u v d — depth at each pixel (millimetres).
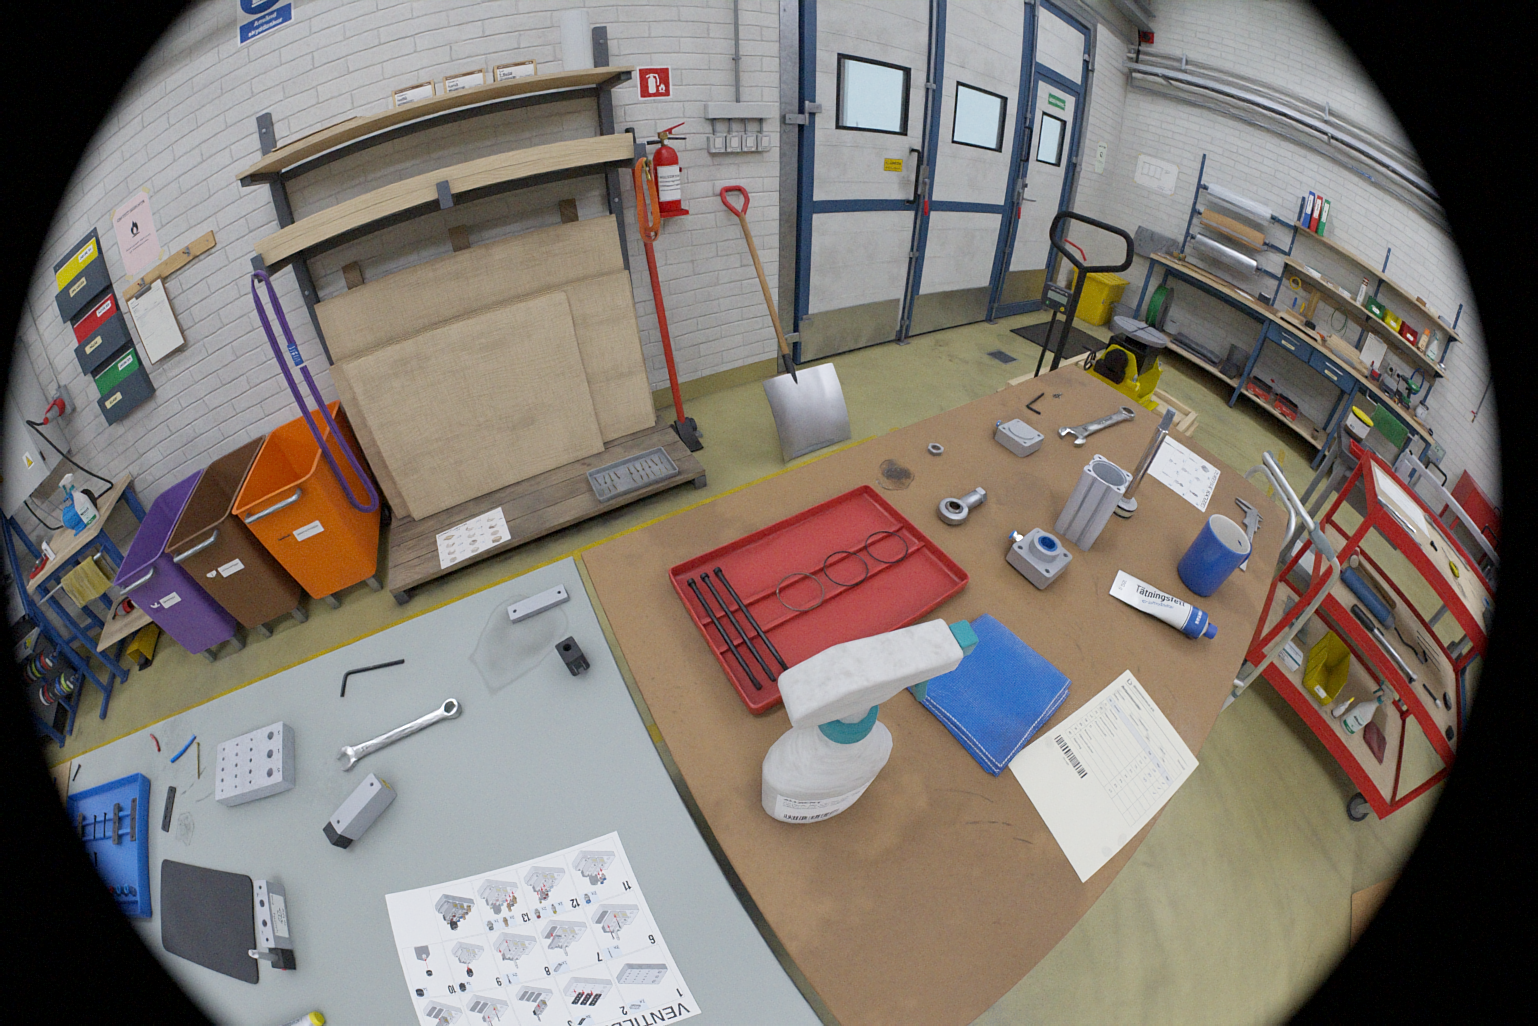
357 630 1445
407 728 397
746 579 557
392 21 835
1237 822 796
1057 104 2440
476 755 391
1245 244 2297
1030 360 3022
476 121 1274
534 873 313
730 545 578
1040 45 2042
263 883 213
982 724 404
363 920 242
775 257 2311
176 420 1104
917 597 530
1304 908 447
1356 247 1396
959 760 389
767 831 353
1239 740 997
